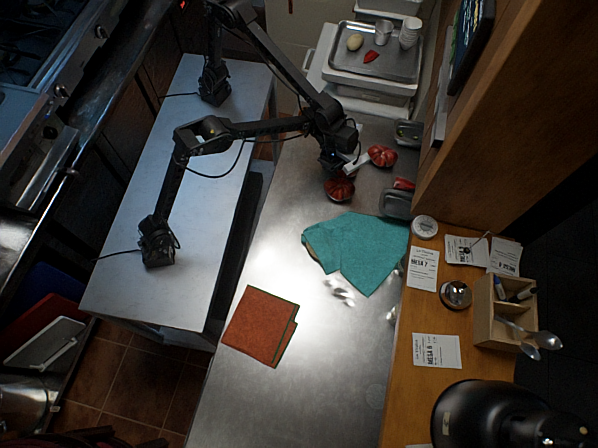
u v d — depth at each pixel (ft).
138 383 6.516
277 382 3.803
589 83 1.978
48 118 4.669
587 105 2.099
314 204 4.629
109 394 6.441
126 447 5.061
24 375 5.651
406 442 2.872
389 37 5.046
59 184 4.906
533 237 3.661
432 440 2.366
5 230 4.634
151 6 6.329
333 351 3.929
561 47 1.846
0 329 5.189
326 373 3.840
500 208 3.199
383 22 5.025
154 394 6.447
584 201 2.992
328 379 3.817
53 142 4.839
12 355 5.339
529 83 2.071
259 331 3.977
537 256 7.528
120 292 4.143
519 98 2.175
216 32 4.039
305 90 3.678
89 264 5.925
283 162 4.873
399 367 3.094
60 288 5.554
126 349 6.748
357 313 4.092
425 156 3.803
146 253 3.975
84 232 5.642
